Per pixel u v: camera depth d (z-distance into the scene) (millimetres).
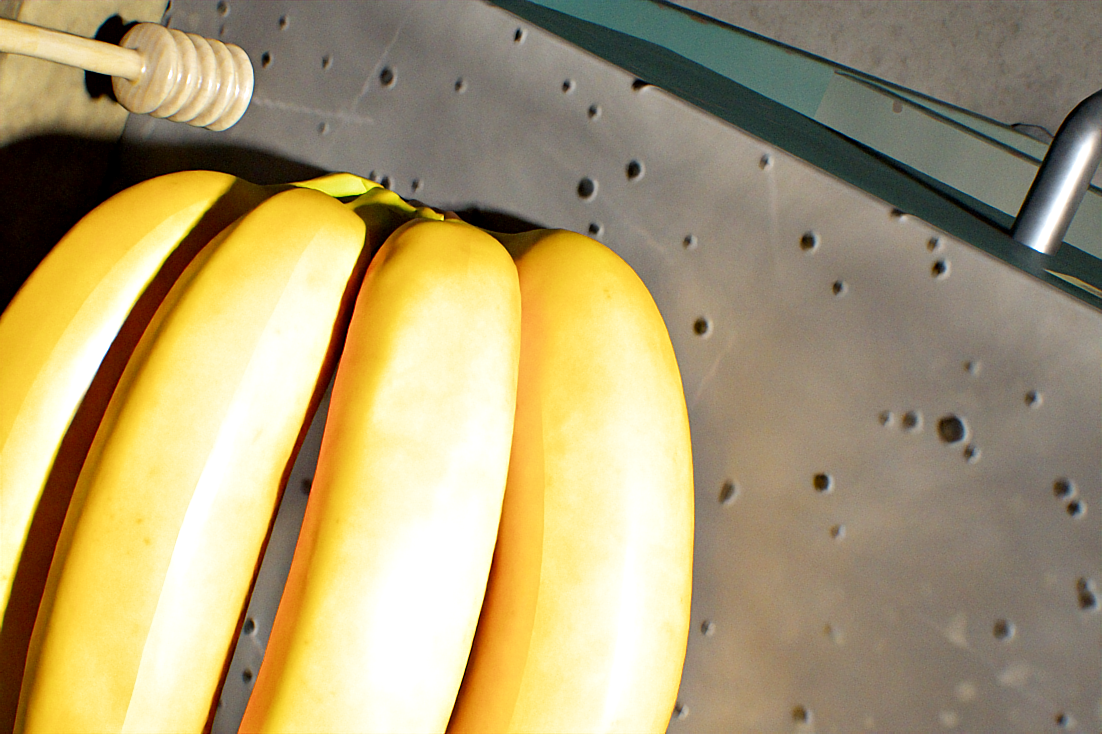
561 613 383
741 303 407
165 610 378
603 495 384
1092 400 360
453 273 389
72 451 402
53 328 401
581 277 402
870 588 384
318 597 369
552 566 384
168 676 382
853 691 384
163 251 405
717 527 406
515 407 386
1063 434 363
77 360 400
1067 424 363
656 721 390
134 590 377
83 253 406
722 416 407
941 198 502
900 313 385
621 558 382
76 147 516
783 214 402
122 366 403
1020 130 1261
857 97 1057
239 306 384
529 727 385
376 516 369
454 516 371
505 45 450
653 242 421
